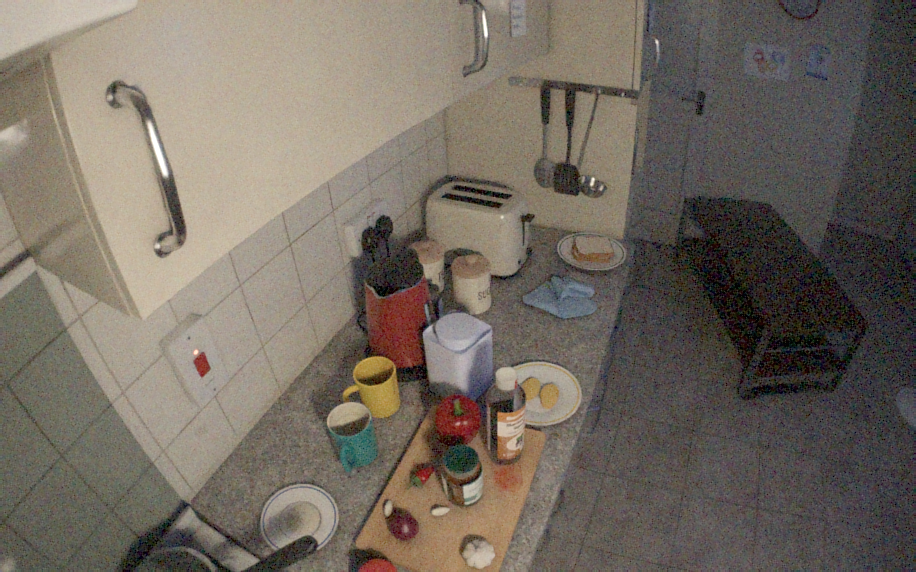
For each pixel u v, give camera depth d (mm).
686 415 2002
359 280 1224
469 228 1248
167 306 694
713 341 2367
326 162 516
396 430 924
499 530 727
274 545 708
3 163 339
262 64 390
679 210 2943
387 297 909
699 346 2346
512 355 1076
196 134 347
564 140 1336
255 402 941
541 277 1307
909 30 2174
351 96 525
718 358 2265
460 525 738
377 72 557
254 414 943
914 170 2740
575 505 1708
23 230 403
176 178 340
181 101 323
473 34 771
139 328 646
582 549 1558
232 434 887
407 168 1318
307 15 420
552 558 1541
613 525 1623
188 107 331
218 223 395
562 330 1134
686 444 1878
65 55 216
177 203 303
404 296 933
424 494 788
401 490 795
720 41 2389
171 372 722
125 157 290
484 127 1413
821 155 2464
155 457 703
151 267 336
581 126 1290
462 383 920
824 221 2681
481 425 904
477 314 1195
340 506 788
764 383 2099
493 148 1443
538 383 984
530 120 1342
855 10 1844
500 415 743
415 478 790
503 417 744
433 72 682
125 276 314
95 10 134
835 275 2785
